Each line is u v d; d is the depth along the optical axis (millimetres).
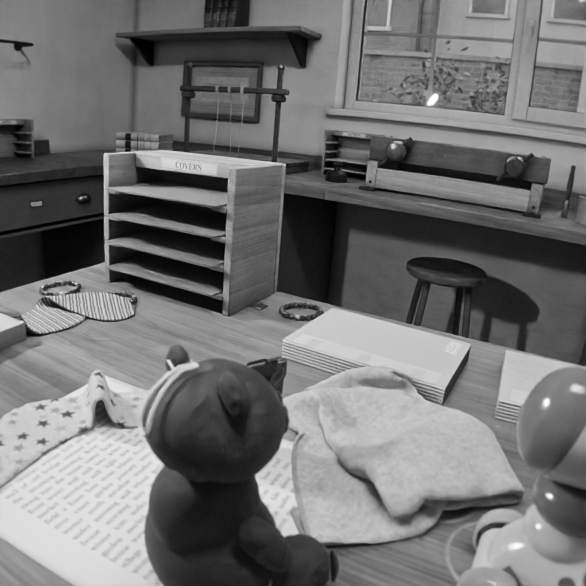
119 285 834
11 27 2185
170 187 825
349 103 2515
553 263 2138
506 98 2197
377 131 2370
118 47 2791
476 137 2170
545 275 2165
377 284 2550
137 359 596
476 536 336
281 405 281
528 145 2076
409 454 396
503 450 471
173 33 2502
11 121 2173
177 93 2836
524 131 2044
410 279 2464
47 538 327
